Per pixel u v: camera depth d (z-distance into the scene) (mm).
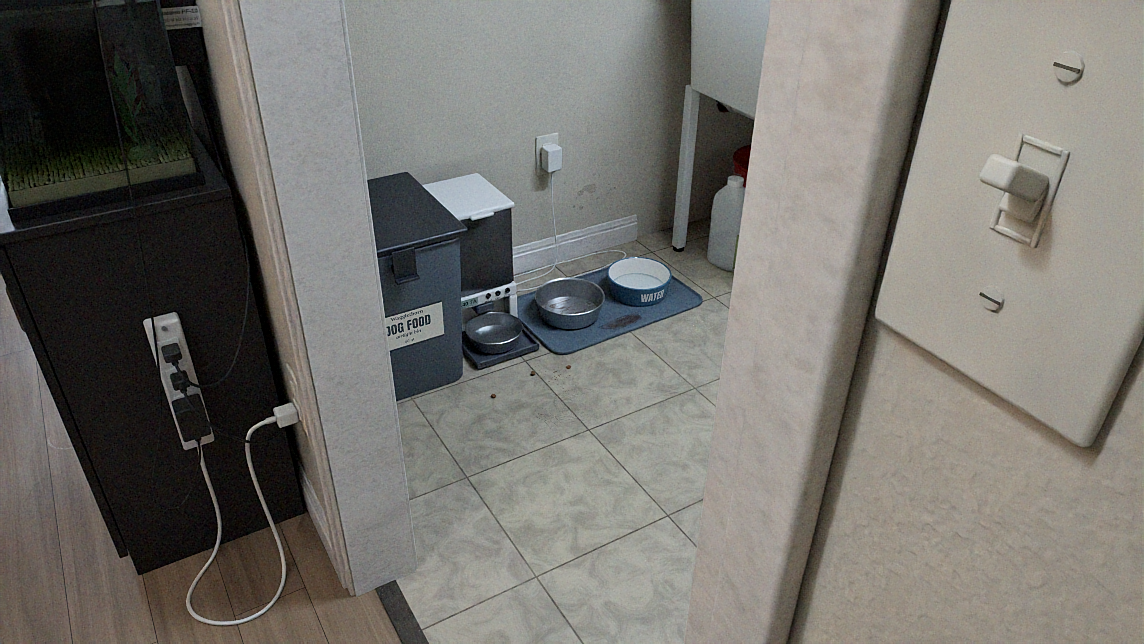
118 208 1250
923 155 226
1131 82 176
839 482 301
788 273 271
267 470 1618
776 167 272
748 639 356
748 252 296
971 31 204
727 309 2376
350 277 1222
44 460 1833
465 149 2245
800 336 274
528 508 1739
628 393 2057
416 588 1568
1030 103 196
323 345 1253
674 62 2464
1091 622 227
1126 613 217
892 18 211
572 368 2138
